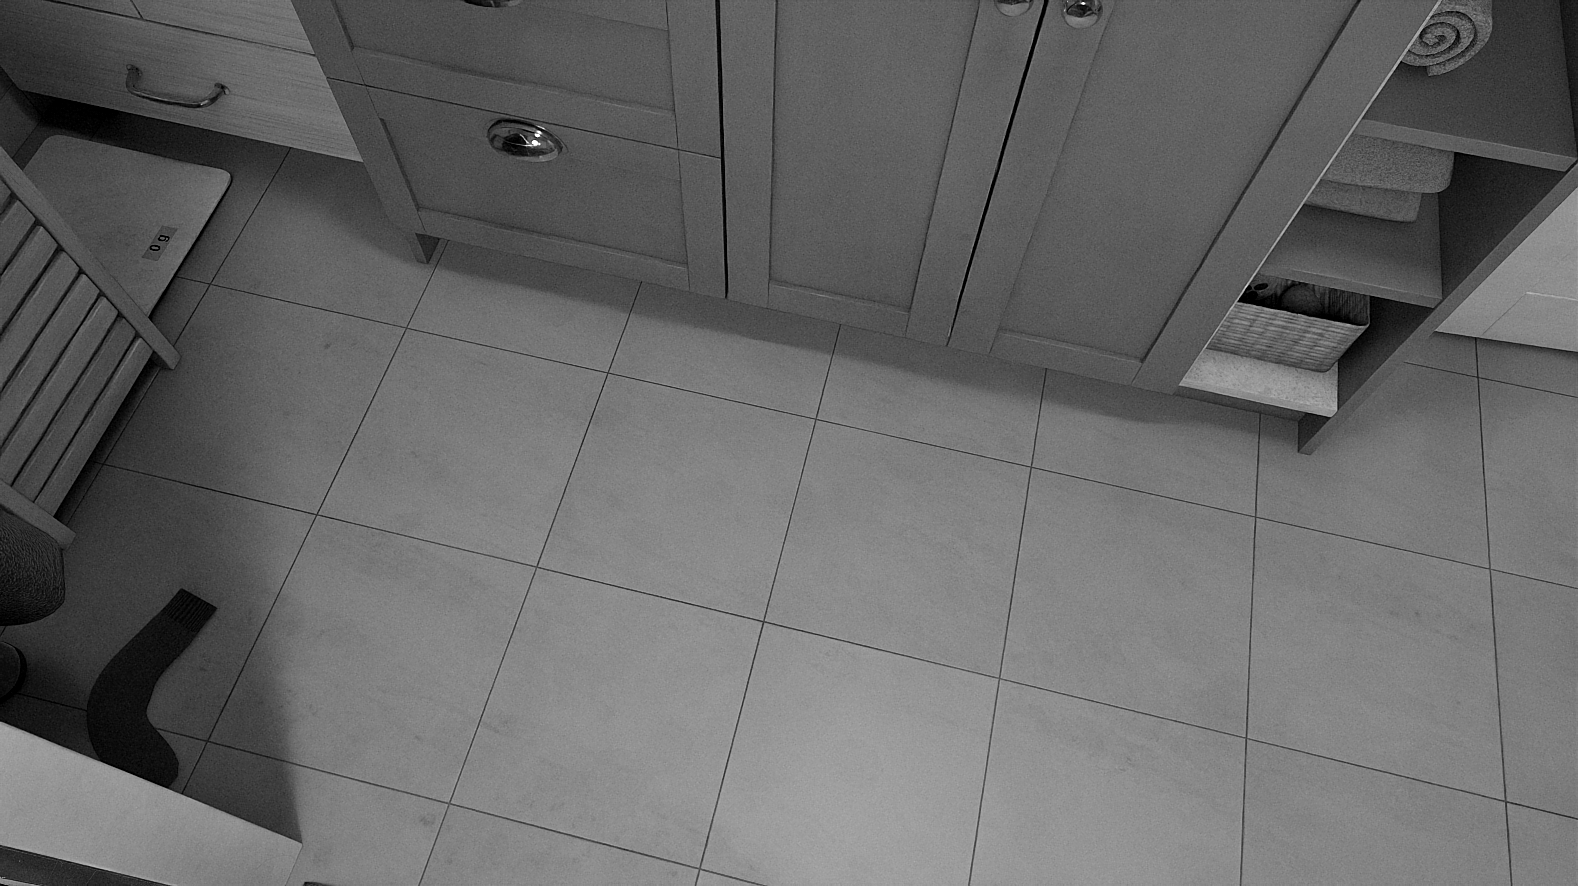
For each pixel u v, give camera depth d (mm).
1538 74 1069
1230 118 1051
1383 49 942
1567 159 1023
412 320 1597
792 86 1147
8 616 986
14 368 1288
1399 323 1307
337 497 1466
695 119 1212
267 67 1466
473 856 1264
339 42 1241
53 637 1370
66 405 1373
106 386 1439
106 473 1474
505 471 1489
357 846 1266
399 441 1506
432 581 1415
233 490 1467
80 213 1641
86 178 1671
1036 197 1191
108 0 1427
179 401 1527
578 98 1227
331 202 1692
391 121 1353
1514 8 1110
